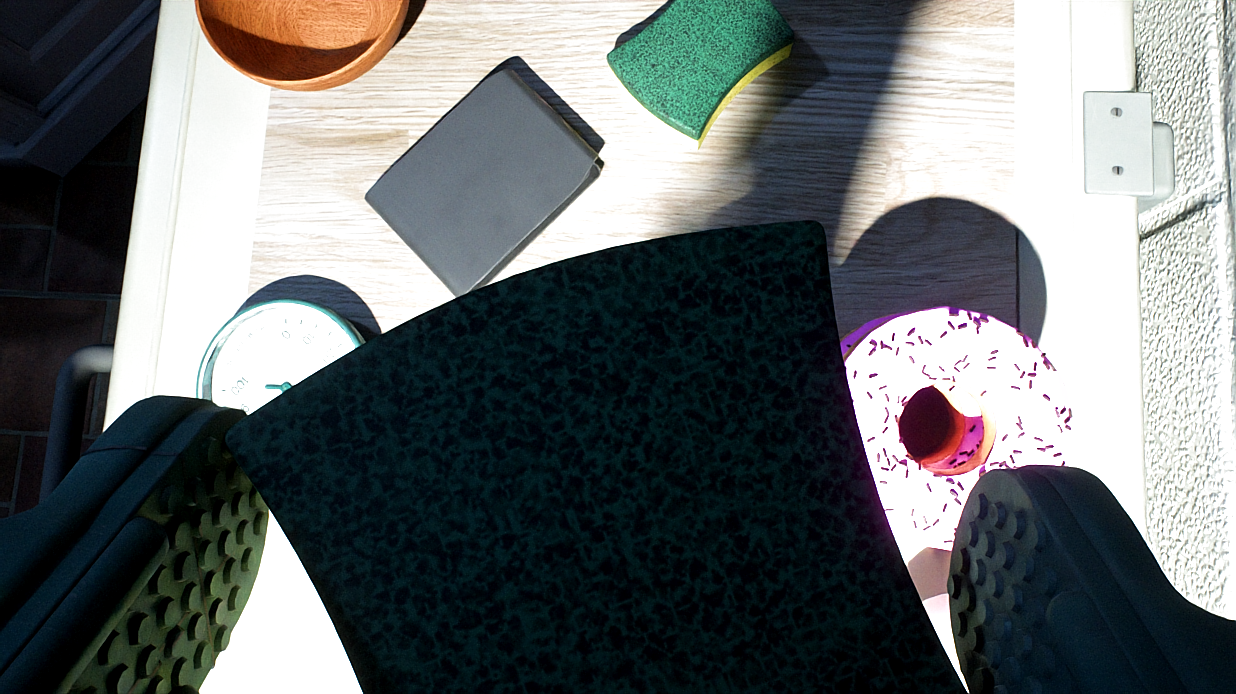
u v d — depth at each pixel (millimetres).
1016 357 371
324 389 94
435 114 521
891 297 485
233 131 534
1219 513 534
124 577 75
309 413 93
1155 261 622
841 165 498
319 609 489
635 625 90
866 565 91
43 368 1419
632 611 90
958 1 506
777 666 89
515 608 90
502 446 93
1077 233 486
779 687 89
